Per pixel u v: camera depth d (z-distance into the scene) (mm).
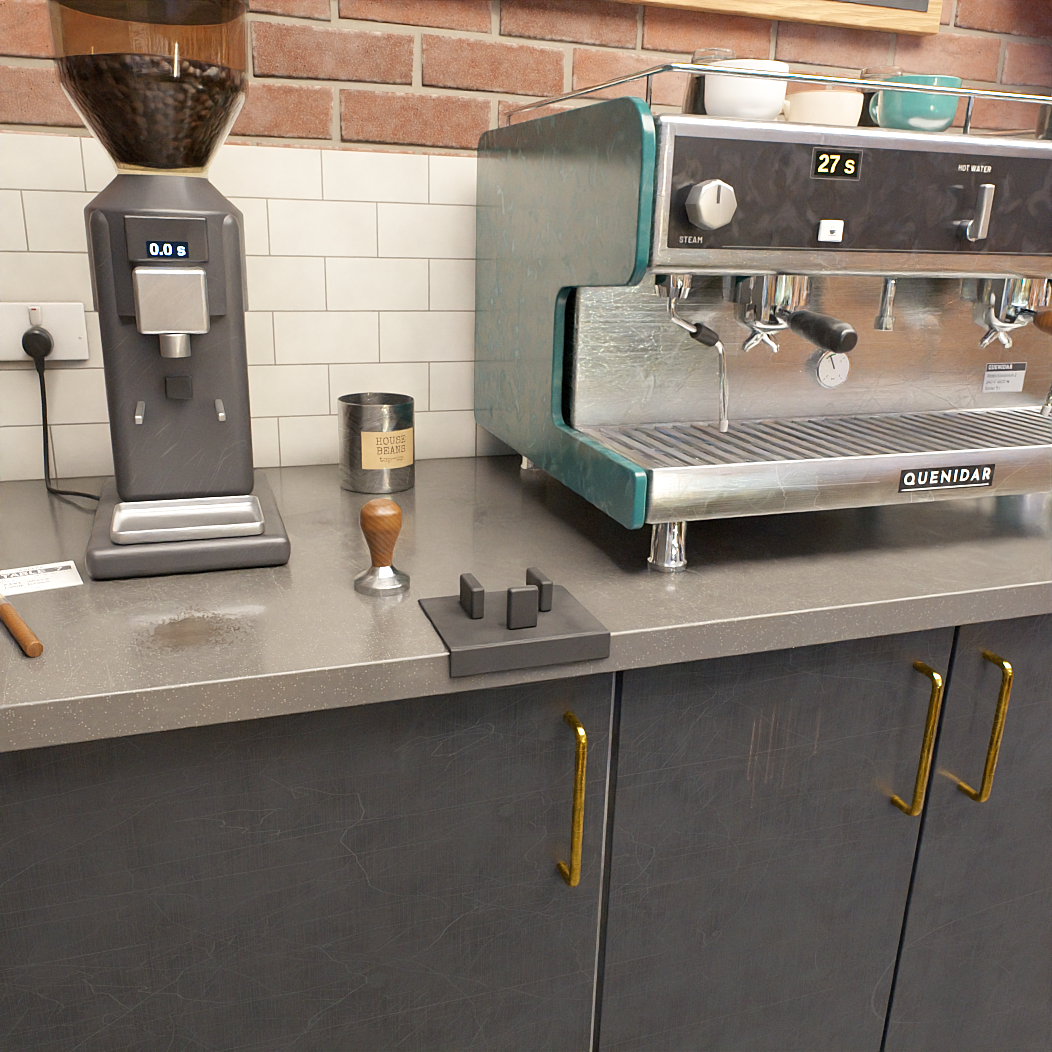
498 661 844
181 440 1070
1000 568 1082
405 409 1285
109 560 956
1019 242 1052
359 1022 950
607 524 1198
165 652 815
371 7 1294
